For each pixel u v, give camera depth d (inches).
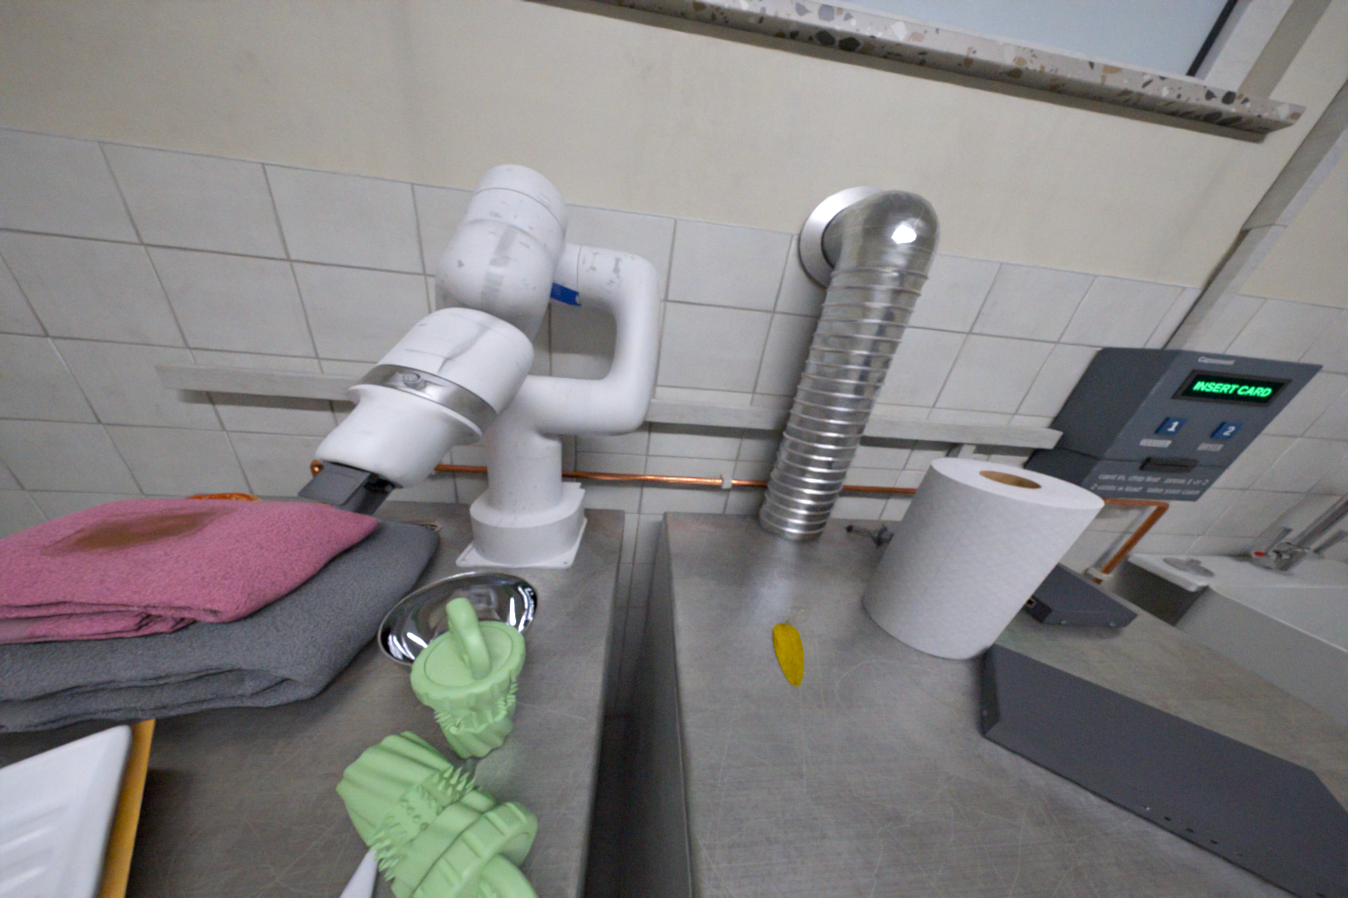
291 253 18.39
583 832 8.78
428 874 6.66
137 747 8.53
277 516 13.37
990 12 18.37
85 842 6.75
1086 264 21.89
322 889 7.52
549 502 17.81
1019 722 11.44
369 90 16.13
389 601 13.86
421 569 16.09
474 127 16.96
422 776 8.26
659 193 18.66
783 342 22.36
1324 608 31.33
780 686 12.93
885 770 10.65
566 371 22.13
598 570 18.08
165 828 8.15
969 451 25.82
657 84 16.77
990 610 13.52
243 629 10.74
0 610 9.34
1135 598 36.91
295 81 15.83
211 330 19.67
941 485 13.63
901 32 15.91
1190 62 19.89
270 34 15.15
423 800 7.88
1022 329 23.15
